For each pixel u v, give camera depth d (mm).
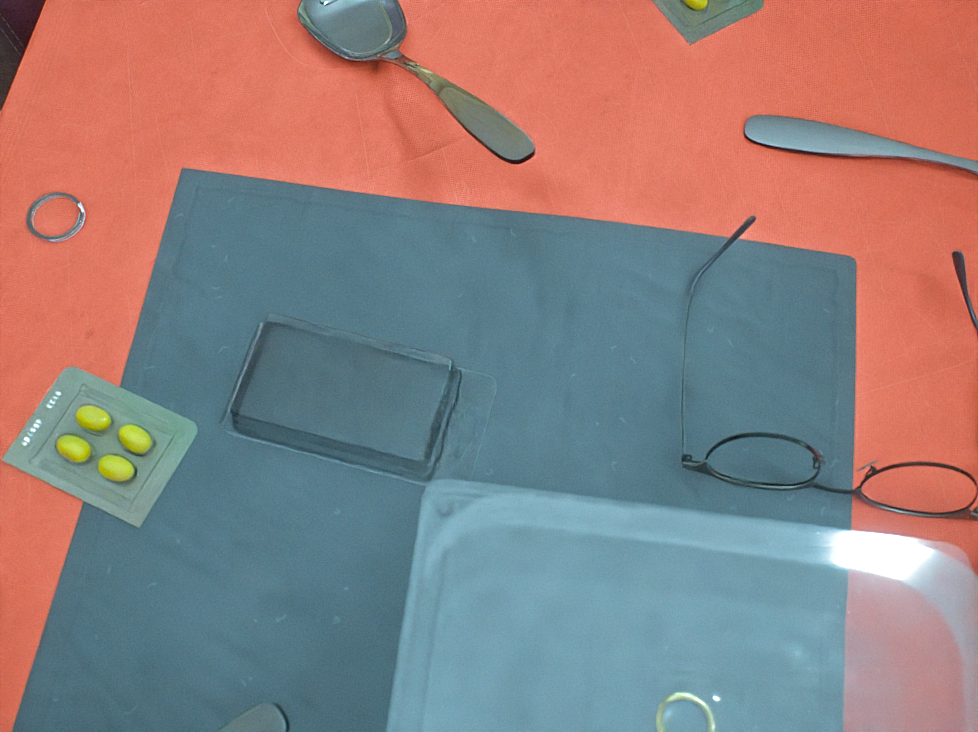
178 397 566
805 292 595
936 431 564
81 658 512
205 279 594
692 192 622
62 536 537
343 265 599
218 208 613
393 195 619
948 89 653
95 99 642
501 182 623
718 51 663
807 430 563
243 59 656
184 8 671
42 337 580
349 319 586
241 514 541
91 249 602
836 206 619
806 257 604
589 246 606
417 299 591
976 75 658
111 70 651
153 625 519
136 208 613
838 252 607
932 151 619
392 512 543
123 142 631
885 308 593
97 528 538
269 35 664
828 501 548
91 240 604
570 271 599
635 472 553
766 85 653
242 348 578
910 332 587
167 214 612
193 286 593
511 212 614
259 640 517
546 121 640
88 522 539
